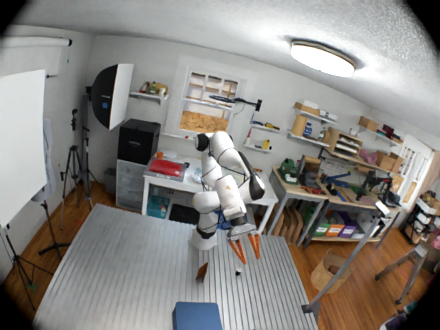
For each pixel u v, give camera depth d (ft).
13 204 2.499
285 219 9.908
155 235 4.387
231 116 9.546
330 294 6.914
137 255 3.795
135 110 9.121
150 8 2.773
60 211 7.648
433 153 9.990
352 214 11.918
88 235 3.757
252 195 3.046
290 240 9.741
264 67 8.568
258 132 9.699
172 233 4.585
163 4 2.483
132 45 7.973
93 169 10.164
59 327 1.827
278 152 10.102
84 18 3.602
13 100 2.155
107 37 7.710
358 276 7.941
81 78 7.893
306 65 5.233
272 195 8.381
